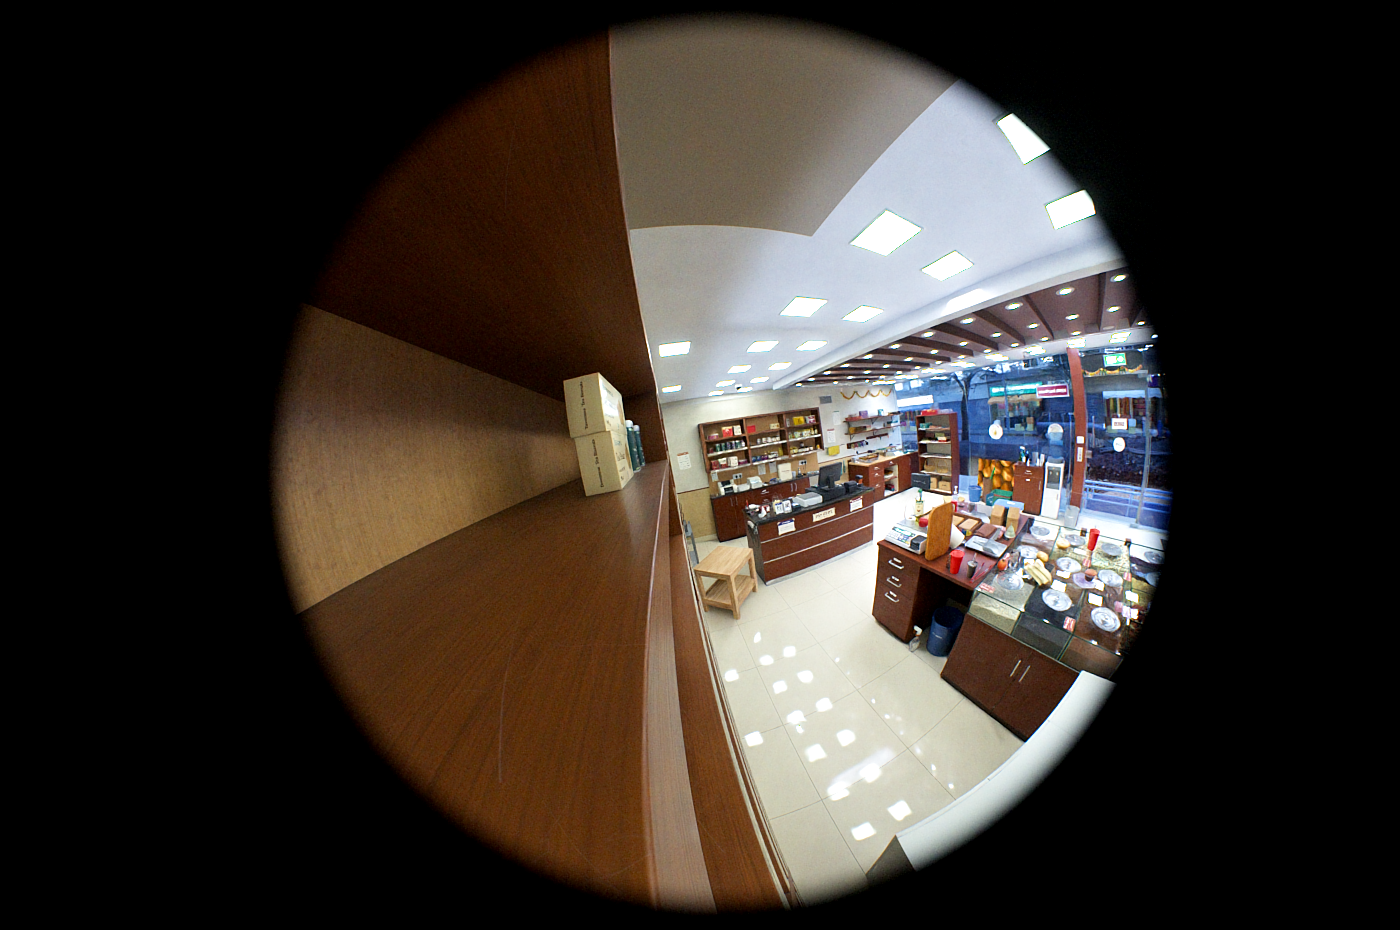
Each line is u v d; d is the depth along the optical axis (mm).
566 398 338
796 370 3185
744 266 877
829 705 1138
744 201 495
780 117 203
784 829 352
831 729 944
